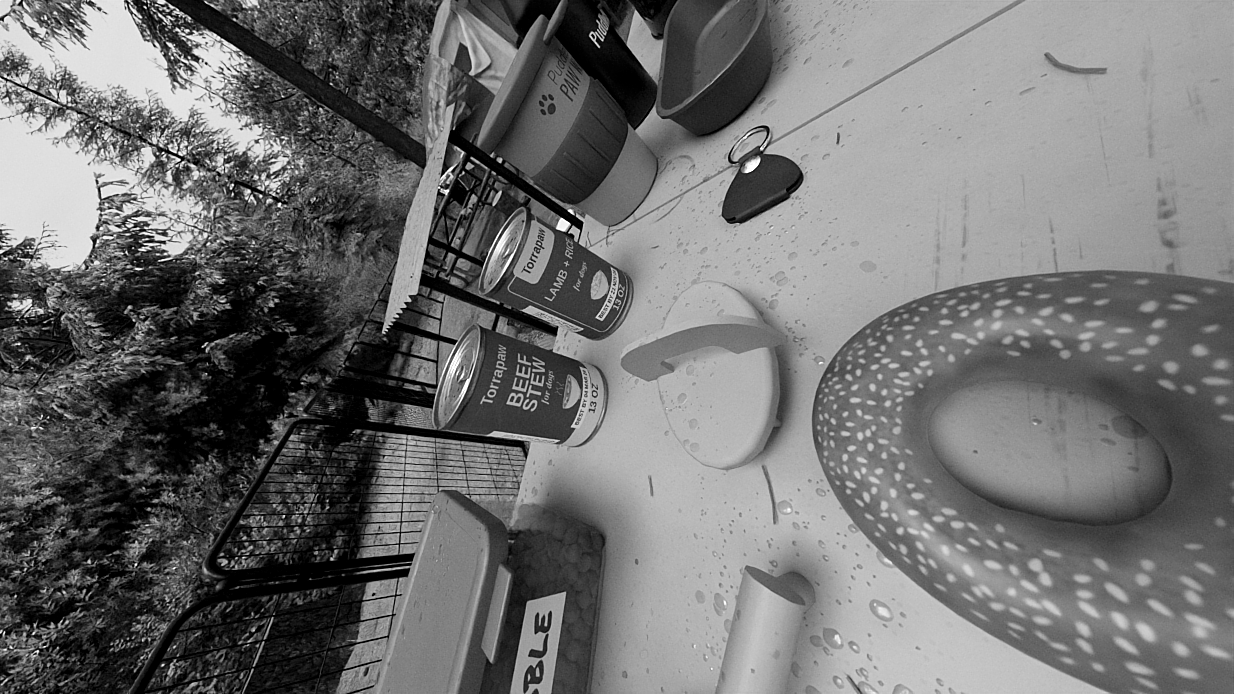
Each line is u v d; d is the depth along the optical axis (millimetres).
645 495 190
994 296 88
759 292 180
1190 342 64
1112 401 76
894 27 174
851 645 107
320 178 8756
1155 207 92
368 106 13142
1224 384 61
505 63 5803
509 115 229
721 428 142
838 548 118
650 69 419
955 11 153
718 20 317
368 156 13581
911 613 100
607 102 260
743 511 146
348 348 6337
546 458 284
